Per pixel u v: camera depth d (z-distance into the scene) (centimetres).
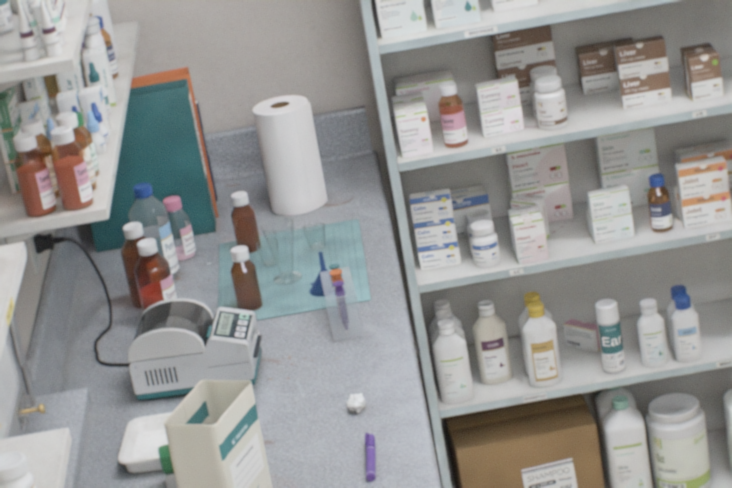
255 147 432.0
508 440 431.5
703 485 438.0
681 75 425.5
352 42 427.6
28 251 359.8
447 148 408.1
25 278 352.1
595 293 449.5
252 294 373.6
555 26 427.3
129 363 353.5
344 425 319.9
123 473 317.3
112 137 350.5
